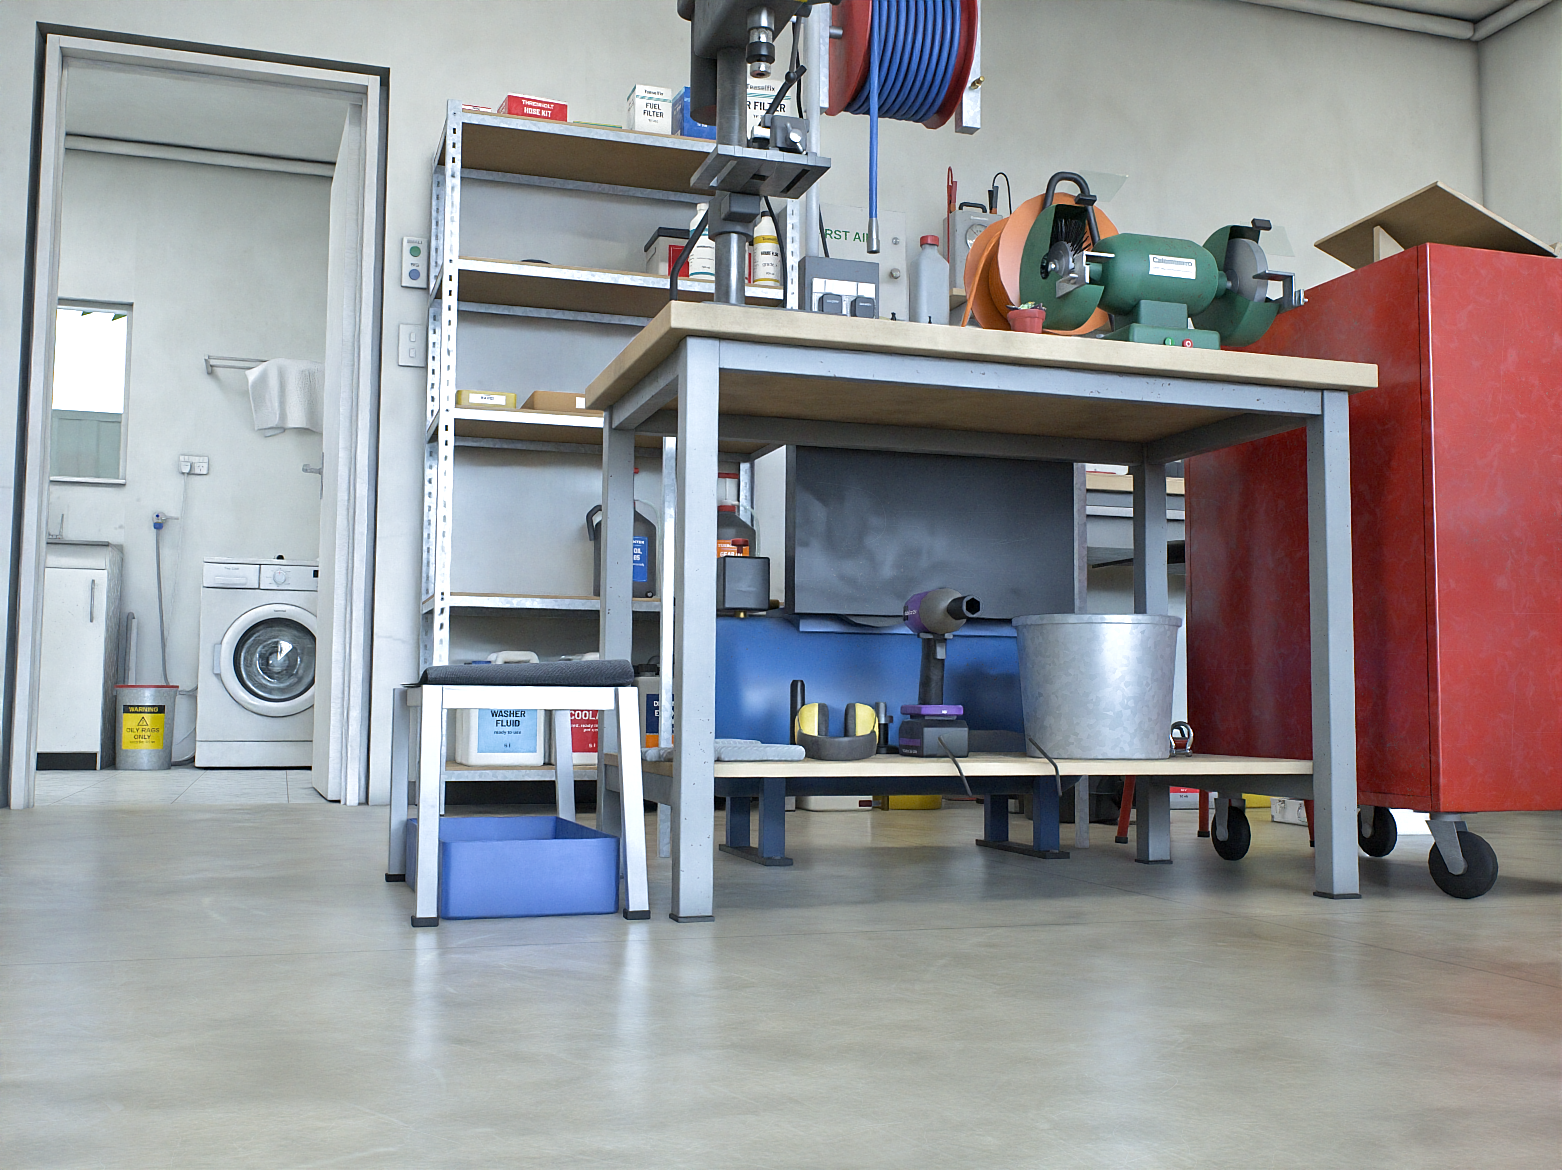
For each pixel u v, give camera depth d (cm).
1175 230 499.7
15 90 395.9
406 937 181.0
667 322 199.0
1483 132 539.9
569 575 430.7
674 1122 101.9
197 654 661.8
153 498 661.0
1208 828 332.4
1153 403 224.0
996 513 281.2
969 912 207.4
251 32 415.0
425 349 422.2
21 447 398.6
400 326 420.5
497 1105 105.8
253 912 201.2
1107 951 175.2
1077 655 232.1
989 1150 96.1
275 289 682.8
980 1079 114.4
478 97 432.7
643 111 406.1
